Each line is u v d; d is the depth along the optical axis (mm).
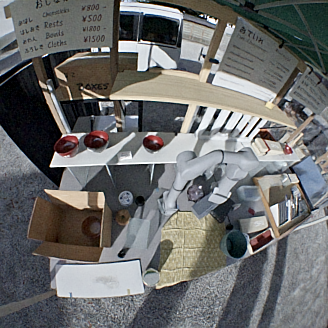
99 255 428
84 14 211
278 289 1008
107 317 718
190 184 893
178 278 560
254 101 542
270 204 919
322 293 880
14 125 362
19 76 324
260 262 1209
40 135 570
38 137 555
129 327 696
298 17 475
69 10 183
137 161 590
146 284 475
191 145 718
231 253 646
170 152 659
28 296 565
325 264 1200
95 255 423
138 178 841
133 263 563
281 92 574
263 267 1177
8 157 1255
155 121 2231
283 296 946
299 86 503
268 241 739
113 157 576
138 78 407
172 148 677
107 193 743
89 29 255
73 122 997
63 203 535
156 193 808
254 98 575
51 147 691
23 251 792
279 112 580
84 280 459
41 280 715
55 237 510
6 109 301
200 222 750
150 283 480
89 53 563
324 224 1714
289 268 1173
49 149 672
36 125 524
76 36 259
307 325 606
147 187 819
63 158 517
